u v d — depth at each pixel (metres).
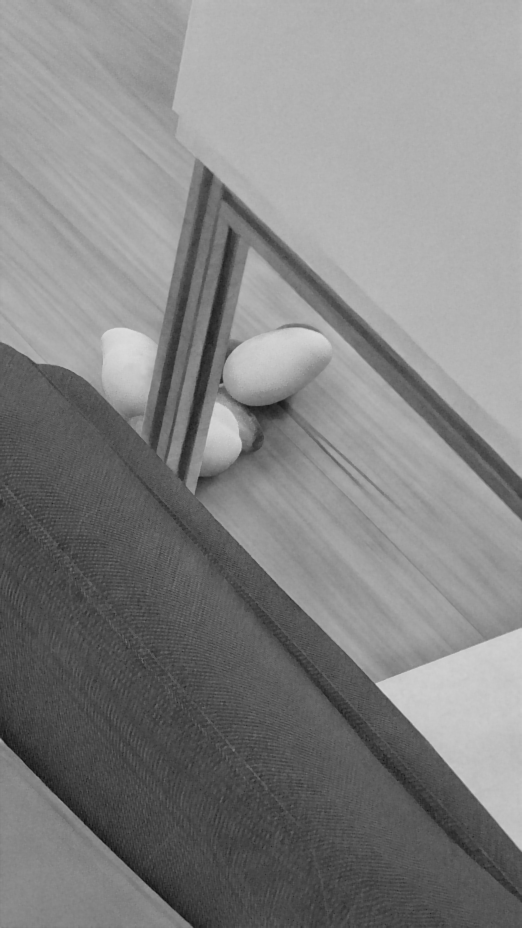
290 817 0.990
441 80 1.089
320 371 2.413
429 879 0.968
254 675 1.048
